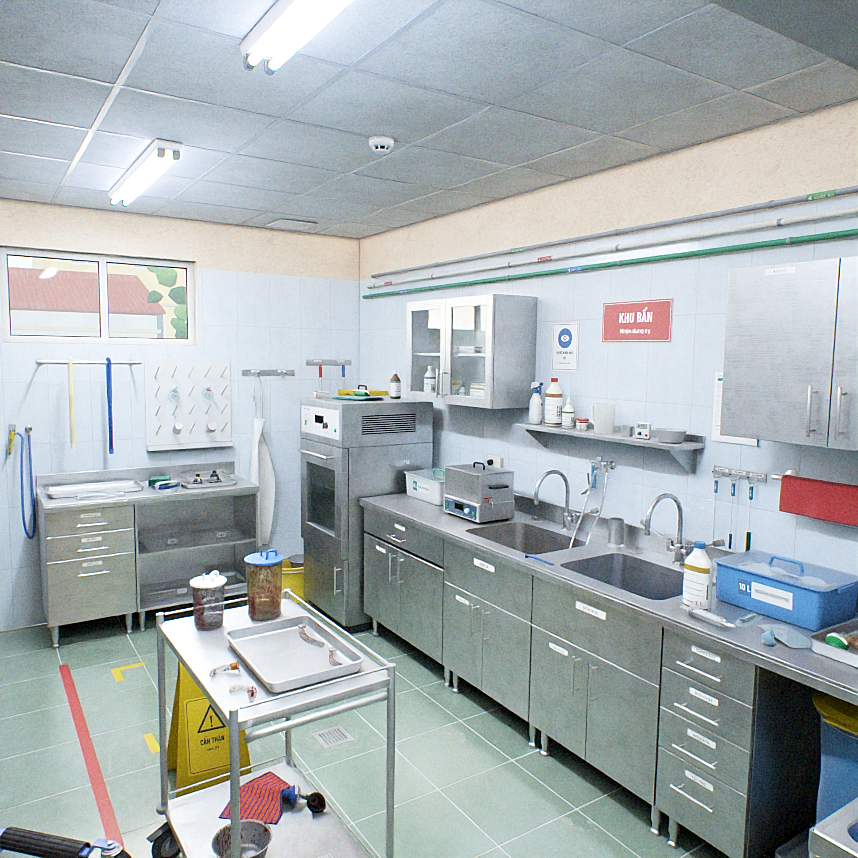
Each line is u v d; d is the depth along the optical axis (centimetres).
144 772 301.4
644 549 332.7
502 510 383.4
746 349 252.6
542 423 385.3
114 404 475.2
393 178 369.1
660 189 319.2
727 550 296.4
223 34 203.5
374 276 537.4
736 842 230.8
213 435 512.6
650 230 324.7
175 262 495.2
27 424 448.0
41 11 191.6
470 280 442.3
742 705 226.8
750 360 251.5
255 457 519.4
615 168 340.7
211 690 196.9
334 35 203.8
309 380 551.4
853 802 151.8
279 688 195.2
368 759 313.2
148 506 489.8
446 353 412.0
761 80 232.5
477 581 345.3
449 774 302.8
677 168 311.2
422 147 312.0
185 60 222.7
